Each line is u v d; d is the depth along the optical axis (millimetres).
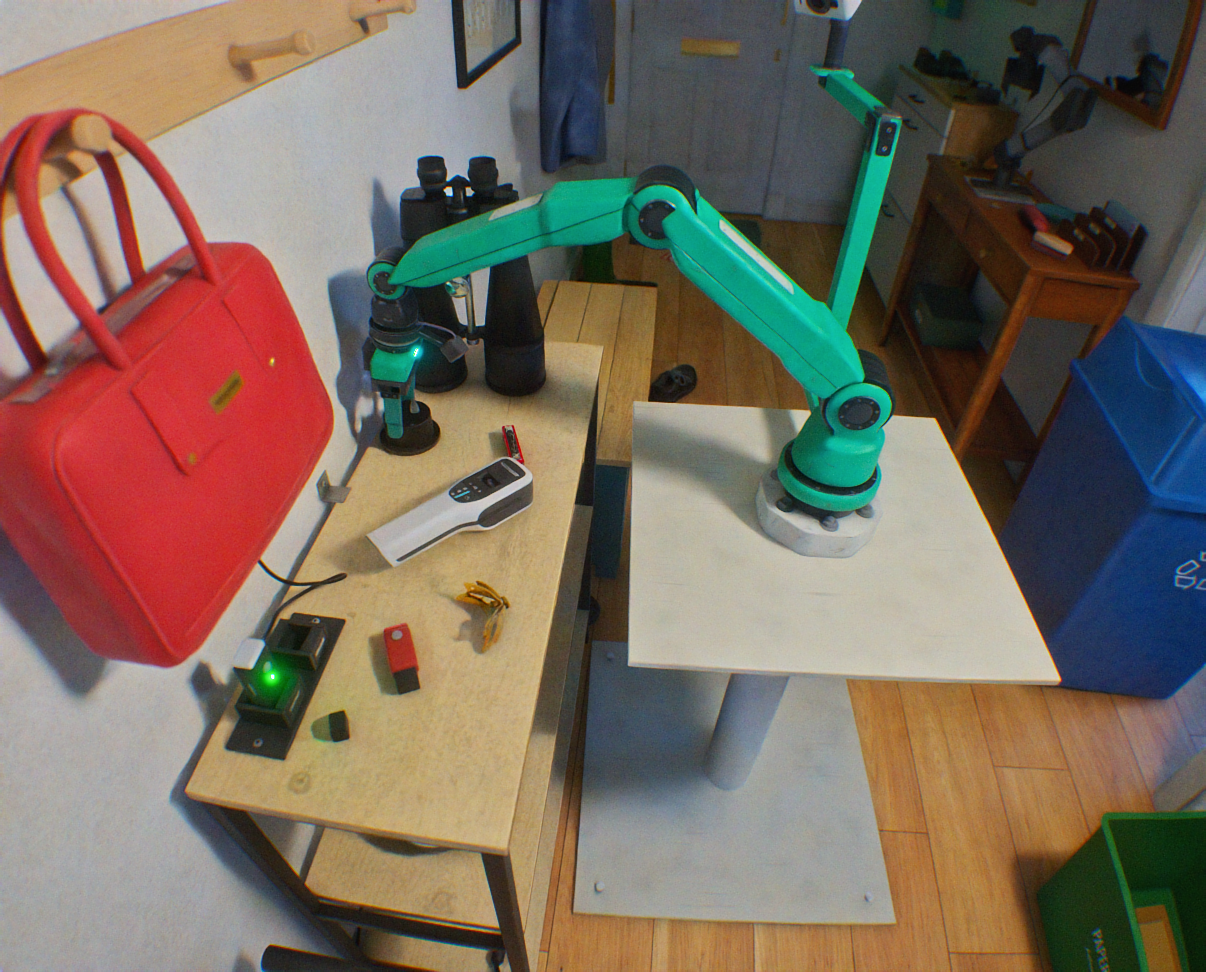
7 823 433
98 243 490
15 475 353
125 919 562
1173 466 1223
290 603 794
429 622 779
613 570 1948
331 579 819
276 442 534
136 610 422
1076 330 2039
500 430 1049
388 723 685
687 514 1011
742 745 1370
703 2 3414
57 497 362
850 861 1385
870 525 938
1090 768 1539
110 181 437
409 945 1147
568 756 1443
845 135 3747
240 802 617
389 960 1126
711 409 1211
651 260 3602
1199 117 1476
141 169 524
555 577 833
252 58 587
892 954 1256
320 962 715
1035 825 1441
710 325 3095
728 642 844
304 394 585
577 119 2138
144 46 479
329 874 911
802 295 814
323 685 715
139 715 584
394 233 1089
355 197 933
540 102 2174
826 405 848
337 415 950
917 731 1627
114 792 552
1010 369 2447
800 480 920
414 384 1017
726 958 1259
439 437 1024
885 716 1658
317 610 788
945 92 2552
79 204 465
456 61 1281
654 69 3663
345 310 942
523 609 796
